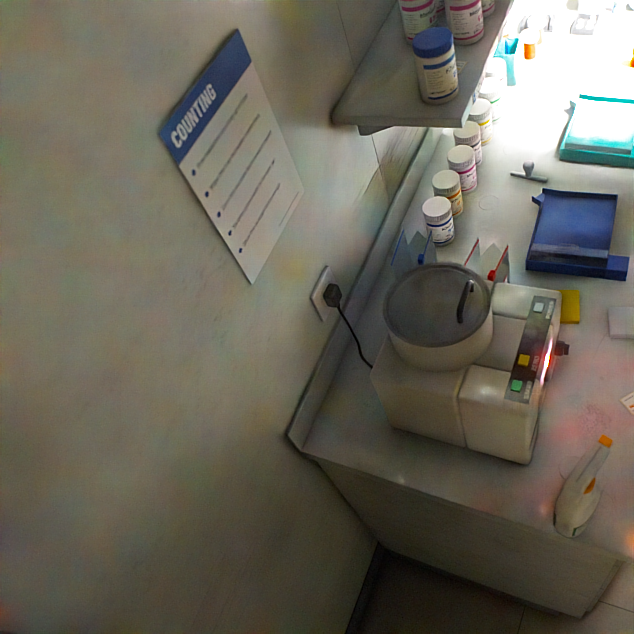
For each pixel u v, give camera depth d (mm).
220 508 970
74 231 614
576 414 1060
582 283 1206
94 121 610
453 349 889
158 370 769
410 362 958
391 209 1371
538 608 1655
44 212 579
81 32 574
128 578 796
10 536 612
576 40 1648
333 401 1219
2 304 557
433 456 1092
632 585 1633
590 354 1116
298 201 998
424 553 1615
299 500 1242
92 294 650
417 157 1452
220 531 983
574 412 1063
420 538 1466
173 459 834
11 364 578
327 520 1407
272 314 998
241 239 871
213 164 784
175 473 844
